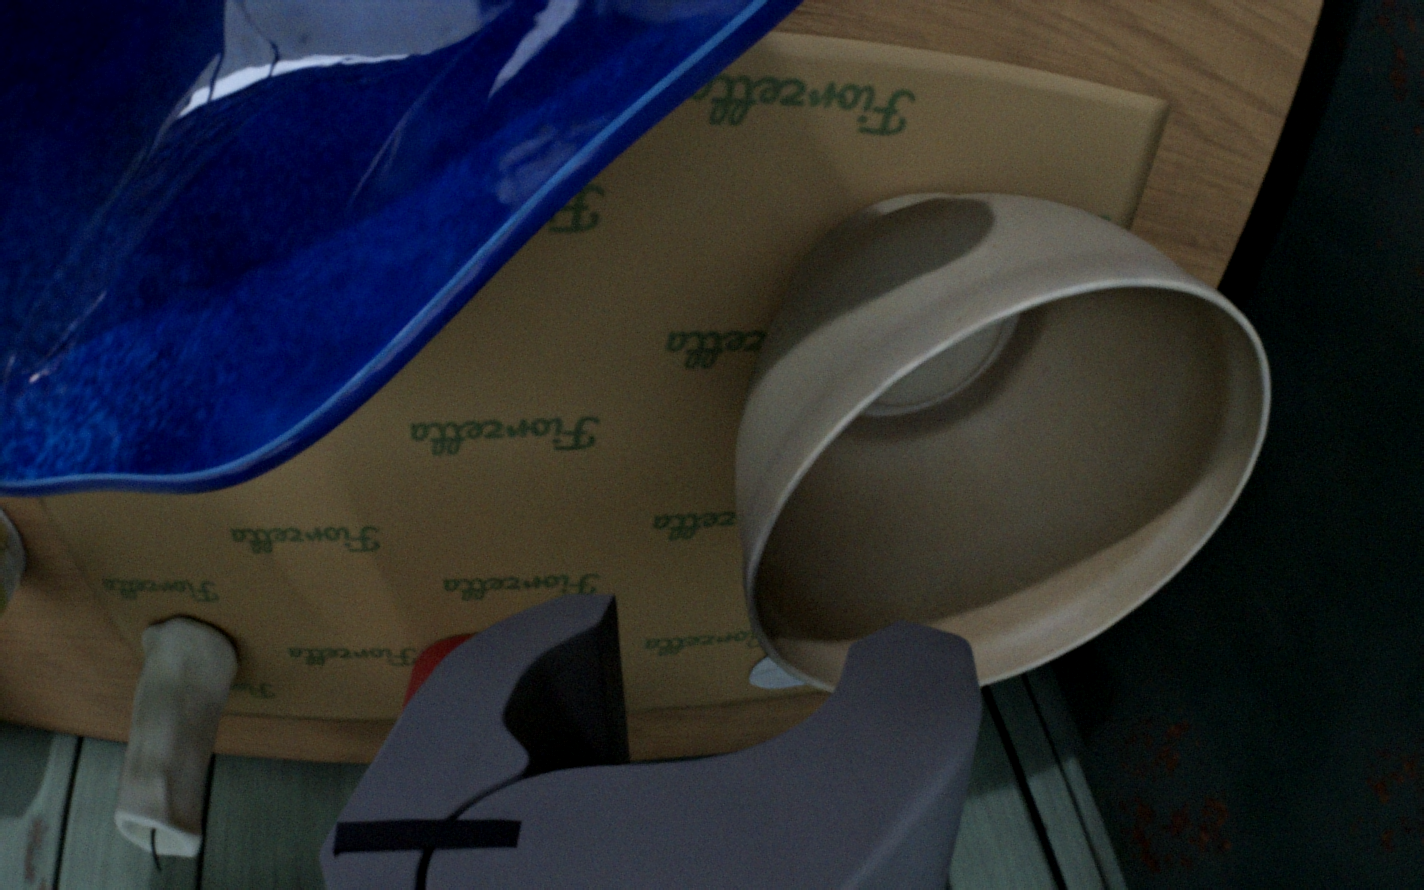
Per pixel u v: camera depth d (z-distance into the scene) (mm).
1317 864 263
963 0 205
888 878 91
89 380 152
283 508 296
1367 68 239
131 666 356
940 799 101
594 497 319
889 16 207
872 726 114
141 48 150
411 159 180
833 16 206
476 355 265
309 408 146
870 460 296
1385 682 247
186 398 152
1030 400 286
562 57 164
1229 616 359
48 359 148
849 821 93
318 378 151
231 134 177
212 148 175
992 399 294
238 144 178
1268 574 333
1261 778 317
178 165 171
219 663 331
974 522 291
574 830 93
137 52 149
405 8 178
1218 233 276
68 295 153
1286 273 316
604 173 229
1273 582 329
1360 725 258
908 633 157
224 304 165
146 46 151
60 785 376
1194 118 239
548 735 143
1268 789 310
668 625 385
